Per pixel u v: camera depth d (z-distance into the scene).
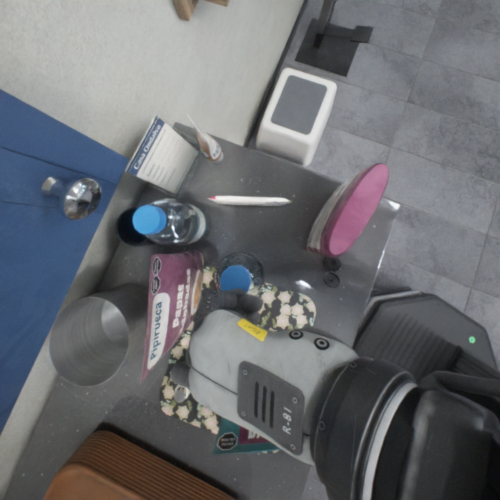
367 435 0.105
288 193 0.504
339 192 0.350
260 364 0.149
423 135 1.365
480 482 0.092
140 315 0.417
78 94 0.322
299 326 0.465
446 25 1.445
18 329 0.171
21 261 0.154
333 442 0.109
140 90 0.429
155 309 0.312
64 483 0.392
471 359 0.923
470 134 1.347
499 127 1.341
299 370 0.138
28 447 0.473
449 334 0.995
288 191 0.505
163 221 0.302
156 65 0.444
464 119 1.361
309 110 1.180
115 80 0.370
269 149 1.370
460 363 0.950
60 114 0.309
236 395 0.154
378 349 1.005
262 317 0.472
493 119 1.349
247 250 0.494
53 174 0.153
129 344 0.372
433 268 1.266
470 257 1.261
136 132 0.461
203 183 0.520
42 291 0.179
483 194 1.299
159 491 0.389
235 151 0.525
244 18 0.736
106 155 0.189
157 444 0.457
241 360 0.154
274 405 0.139
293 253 0.487
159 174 0.453
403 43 1.449
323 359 0.137
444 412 0.103
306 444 0.131
